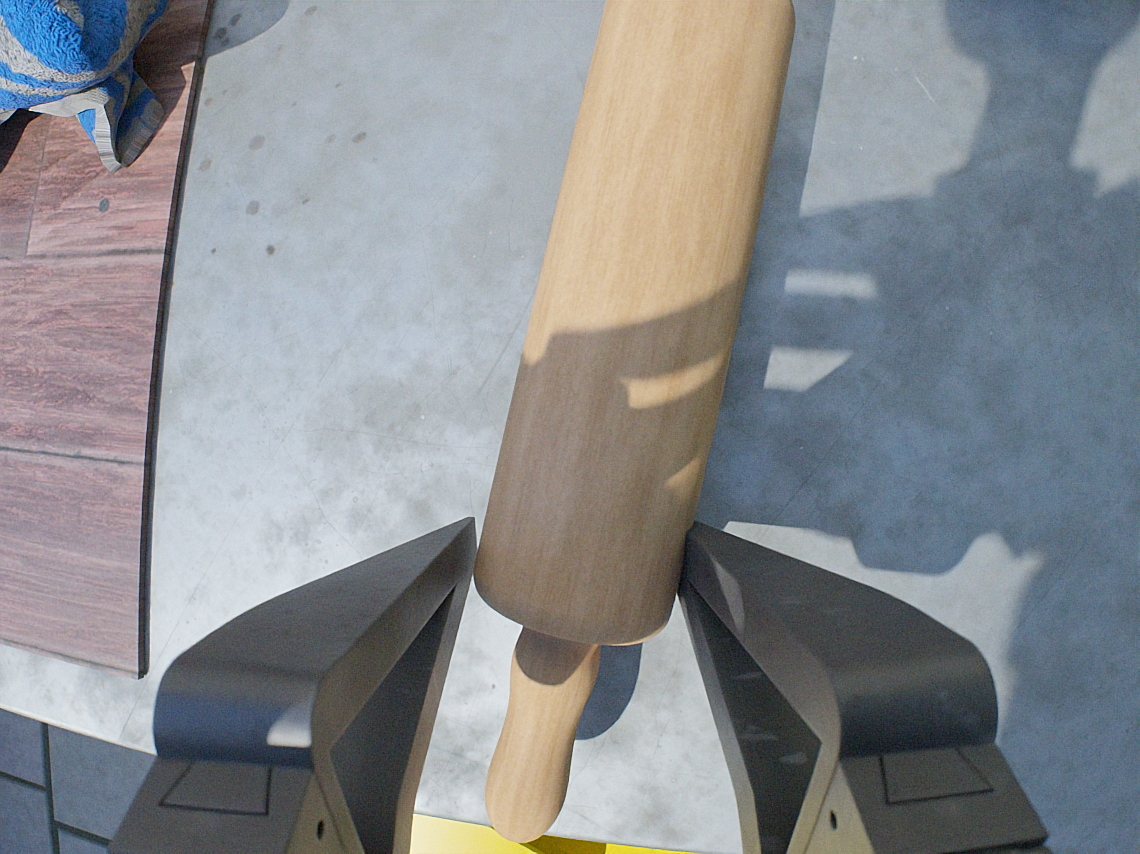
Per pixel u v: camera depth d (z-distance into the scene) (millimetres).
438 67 166
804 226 153
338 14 170
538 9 162
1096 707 141
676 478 120
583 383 117
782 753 100
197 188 174
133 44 151
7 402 178
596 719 156
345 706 76
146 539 174
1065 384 144
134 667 170
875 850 58
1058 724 142
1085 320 143
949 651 71
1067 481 143
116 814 1056
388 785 97
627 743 155
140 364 172
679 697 154
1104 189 143
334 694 73
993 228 147
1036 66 146
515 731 131
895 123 150
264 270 170
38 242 178
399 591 97
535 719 129
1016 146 146
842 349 151
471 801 160
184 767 67
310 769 68
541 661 129
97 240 175
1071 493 143
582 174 123
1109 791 139
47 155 179
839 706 67
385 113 167
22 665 179
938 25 149
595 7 161
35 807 1083
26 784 1091
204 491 171
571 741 133
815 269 152
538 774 129
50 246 177
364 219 167
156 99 171
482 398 162
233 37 174
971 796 62
